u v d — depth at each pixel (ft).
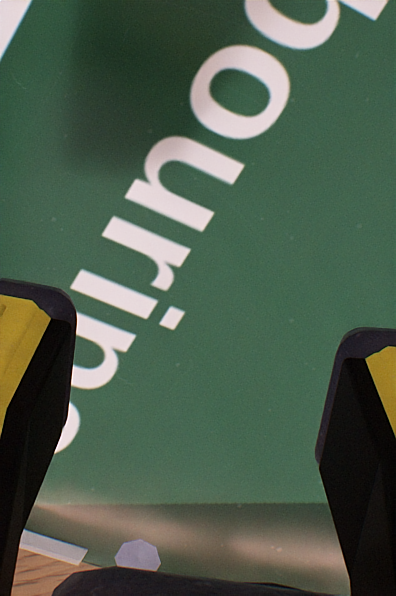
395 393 0.435
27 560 1.011
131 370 0.658
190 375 0.667
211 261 0.634
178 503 0.709
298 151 0.612
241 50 0.580
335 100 0.602
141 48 0.570
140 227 0.617
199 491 0.708
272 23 0.576
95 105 0.579
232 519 0.723
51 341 0.447
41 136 0.582
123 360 0.654
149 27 0.565
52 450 0.470
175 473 0.698
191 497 0.709
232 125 0.598
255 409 0.687
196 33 0.571
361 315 0.669
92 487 0.691
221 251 0.632
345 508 0.440
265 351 0.669
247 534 0.731
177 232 0.622
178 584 0.174
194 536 0.724
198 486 0.706
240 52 0.580
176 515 0.713
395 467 0.398
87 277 0.625
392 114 0.611
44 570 1.020
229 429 0.691
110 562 0.721
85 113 0.580
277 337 0.666
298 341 0.670
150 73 0.577
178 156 0.601
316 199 0.628
